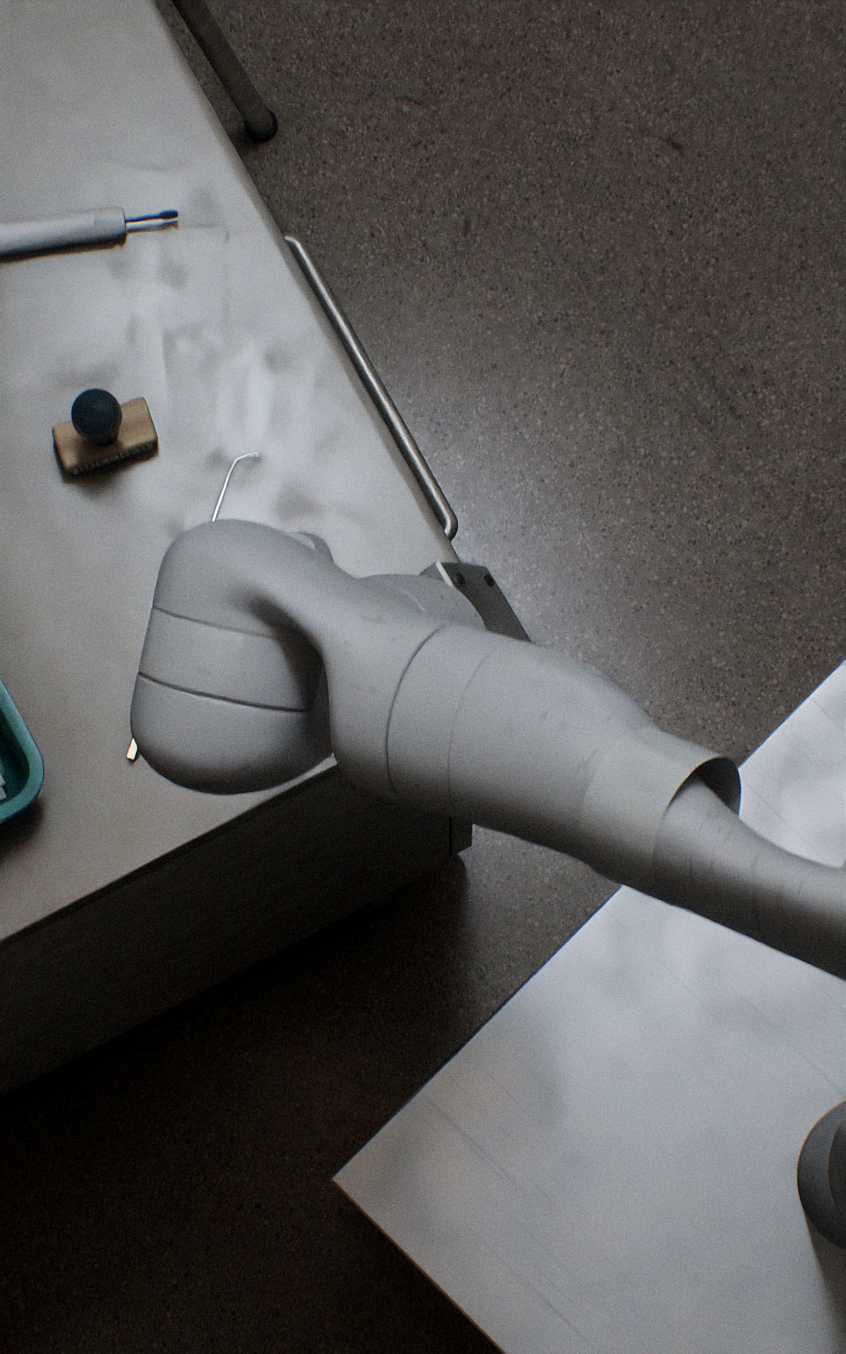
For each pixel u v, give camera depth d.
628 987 1.677
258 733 1.115
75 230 1.554
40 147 1.580
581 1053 1.671
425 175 2.351
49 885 1.505
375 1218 1.656
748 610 2.280
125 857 1.507
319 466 1.543
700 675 2.271
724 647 2.275
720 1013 1.673
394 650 1.077
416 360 2.322
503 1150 1.661
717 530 2.292
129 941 1.759
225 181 1.574
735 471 2.301
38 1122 2.216
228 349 1.556
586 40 2.370
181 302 1.562
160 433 1.548
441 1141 1.663
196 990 2.148
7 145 1.580
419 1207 1.656
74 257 1.567
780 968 1.678
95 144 1.579
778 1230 1.650
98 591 1.533
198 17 2.089
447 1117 1.665
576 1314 1.643
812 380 2.314
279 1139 2.211
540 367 2.319
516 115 2.359
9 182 1.576
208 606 1.108
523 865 2.246
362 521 1.537
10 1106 2.219
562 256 2.336
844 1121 1.434
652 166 2.349
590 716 1.039
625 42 2.369
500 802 1.053
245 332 1.558
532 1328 1.642
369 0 2.380
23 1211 2.204
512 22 2.374
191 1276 2.193
